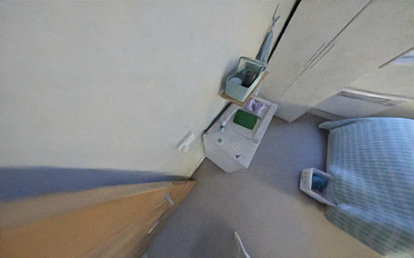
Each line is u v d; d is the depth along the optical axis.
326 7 0.994
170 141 0.486
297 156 1.578
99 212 0.196
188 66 0.333
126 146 0.303
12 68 0.143
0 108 0.152
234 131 0.829
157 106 0.314
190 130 0.607
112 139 0.261
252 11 0.495
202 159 1.428
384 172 1.070
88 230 0.203
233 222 1.134
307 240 1.102
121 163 0.323
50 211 0.143
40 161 0.198
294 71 1.363
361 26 0.978
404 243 0.849
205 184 1.326
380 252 0.919
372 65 1.072
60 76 0.163
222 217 1.153
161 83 0.285
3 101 0.150
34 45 0.144
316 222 1.177
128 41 0.194
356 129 1.465
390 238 0.875
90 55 0.171
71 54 0.161
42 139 0.185
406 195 0.944
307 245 1.085
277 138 1.751
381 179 1.055
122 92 0.224
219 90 0.650
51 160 0.206
